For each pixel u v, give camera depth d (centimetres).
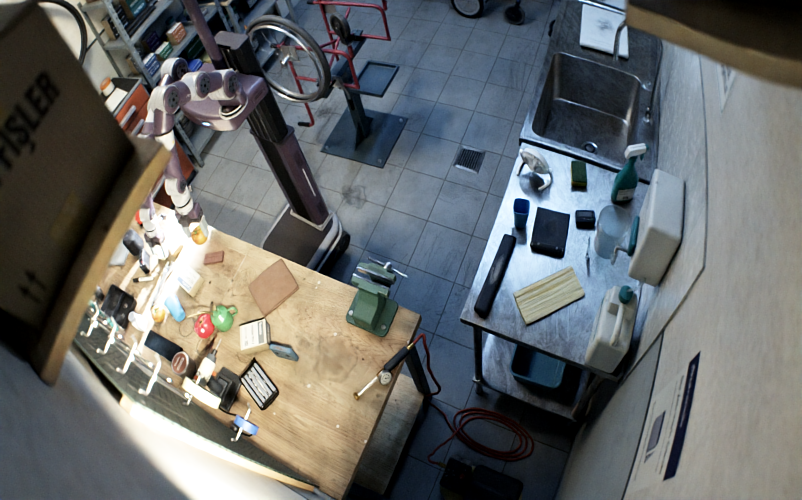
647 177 169.0
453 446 226.0
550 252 162.2
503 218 173.9
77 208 37.9
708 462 47.4
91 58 260.2
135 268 204.1
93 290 39.1
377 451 213.0
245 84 175.9
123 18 260.0
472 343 248.5
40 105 30.4
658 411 82.8
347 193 310.8
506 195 178.2
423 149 315.2
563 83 224.3
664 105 163.1
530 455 215.6
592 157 178.3
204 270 193.9
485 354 221.5
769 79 25.1
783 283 39.5
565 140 219.9
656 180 106.9
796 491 29.0
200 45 344.7
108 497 23.4
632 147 145.0
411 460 226.9
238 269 190.4
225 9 347.0
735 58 25.6
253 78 176.5
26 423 22.5
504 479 179.2
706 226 79.2
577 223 164.9
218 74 155.0
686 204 100.5
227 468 73.7
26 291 33.1
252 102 175.8
